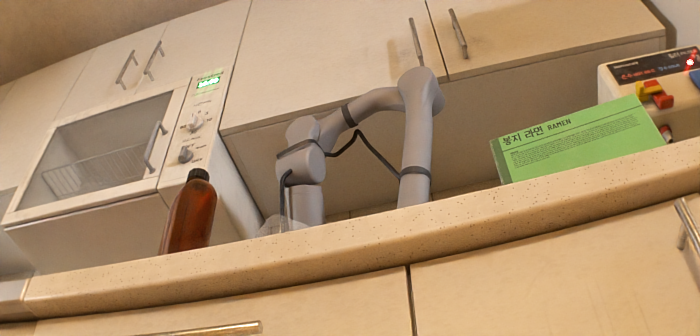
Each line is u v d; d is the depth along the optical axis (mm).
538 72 1166
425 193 838
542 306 462
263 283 556
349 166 1316
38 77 1845
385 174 1335
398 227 531
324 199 1381
